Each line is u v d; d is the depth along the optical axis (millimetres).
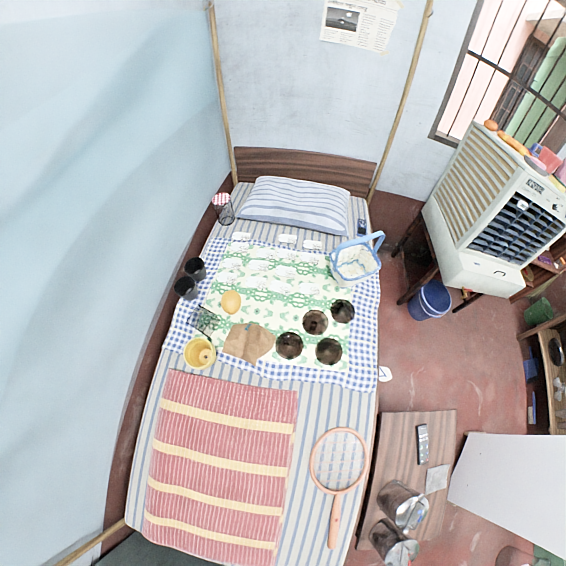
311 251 918
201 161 854
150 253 656
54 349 304
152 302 705
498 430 795
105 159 376
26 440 173
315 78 675
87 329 412
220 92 741
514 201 734
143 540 355
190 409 578
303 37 516
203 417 570
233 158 1086
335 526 362
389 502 403
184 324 740
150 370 711
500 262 738
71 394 337
